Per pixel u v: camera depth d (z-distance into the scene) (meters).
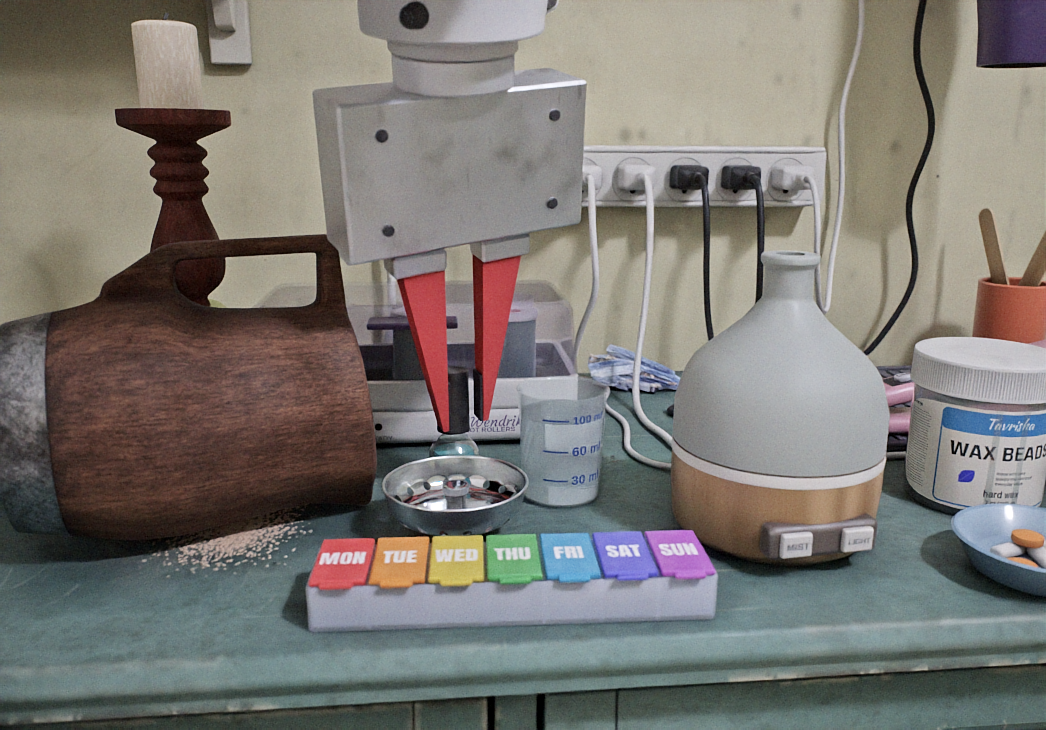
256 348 0.448
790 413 0.422
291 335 0.460
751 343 0.445
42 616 0.401
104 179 0.749
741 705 0.419
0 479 0.405
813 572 0.445
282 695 0.373
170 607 0.409
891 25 0.784
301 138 0.757
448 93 0.405
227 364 0.438
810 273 0.447
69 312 0.439
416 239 0.437
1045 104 0.817
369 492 0.503
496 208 0.452
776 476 0.428
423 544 0.416
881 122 0.806
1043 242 0.741
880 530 0.493
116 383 0.411
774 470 0.427
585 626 0.395
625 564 0.398
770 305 0.452
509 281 0.493
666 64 0.773
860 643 0.395
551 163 0.457
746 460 0.432
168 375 0.420
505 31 0.386
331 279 0.486
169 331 0.432
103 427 0.407
